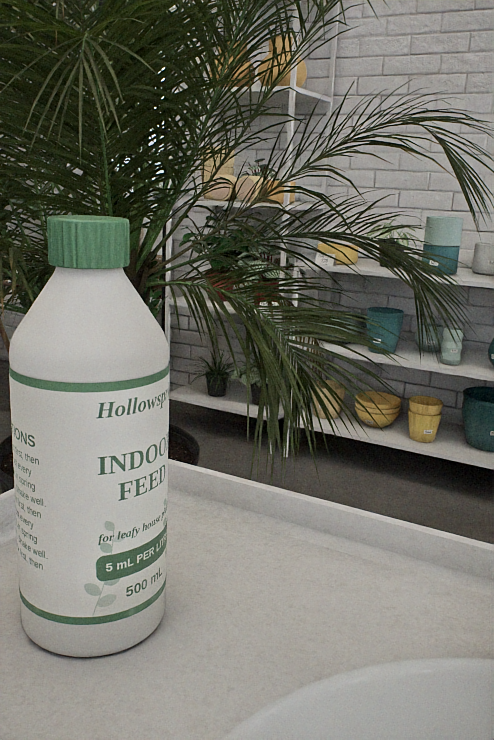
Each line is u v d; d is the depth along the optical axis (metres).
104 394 0.287
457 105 2.506
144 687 0.304
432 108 2.548
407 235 2.687
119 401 0.290
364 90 2.651
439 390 2.753
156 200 1.176
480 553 0.387
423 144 2.591
